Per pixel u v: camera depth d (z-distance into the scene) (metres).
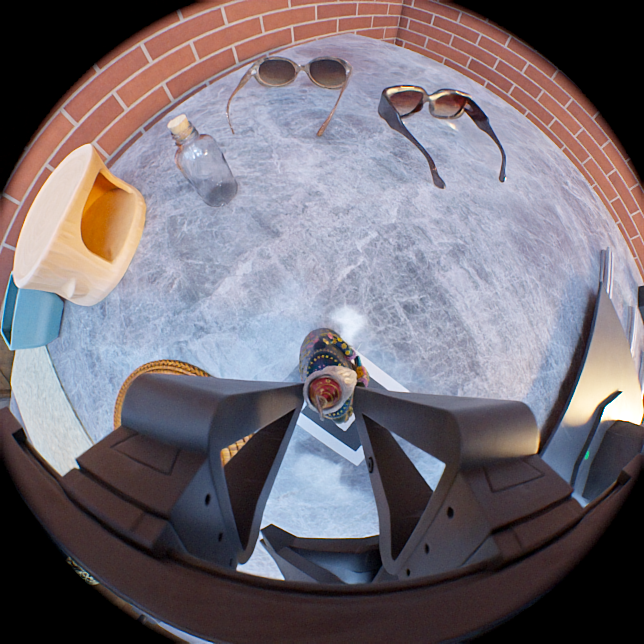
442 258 0.195
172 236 0.200
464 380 0.182
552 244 0.199
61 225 0.098
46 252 0.094
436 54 0.497
